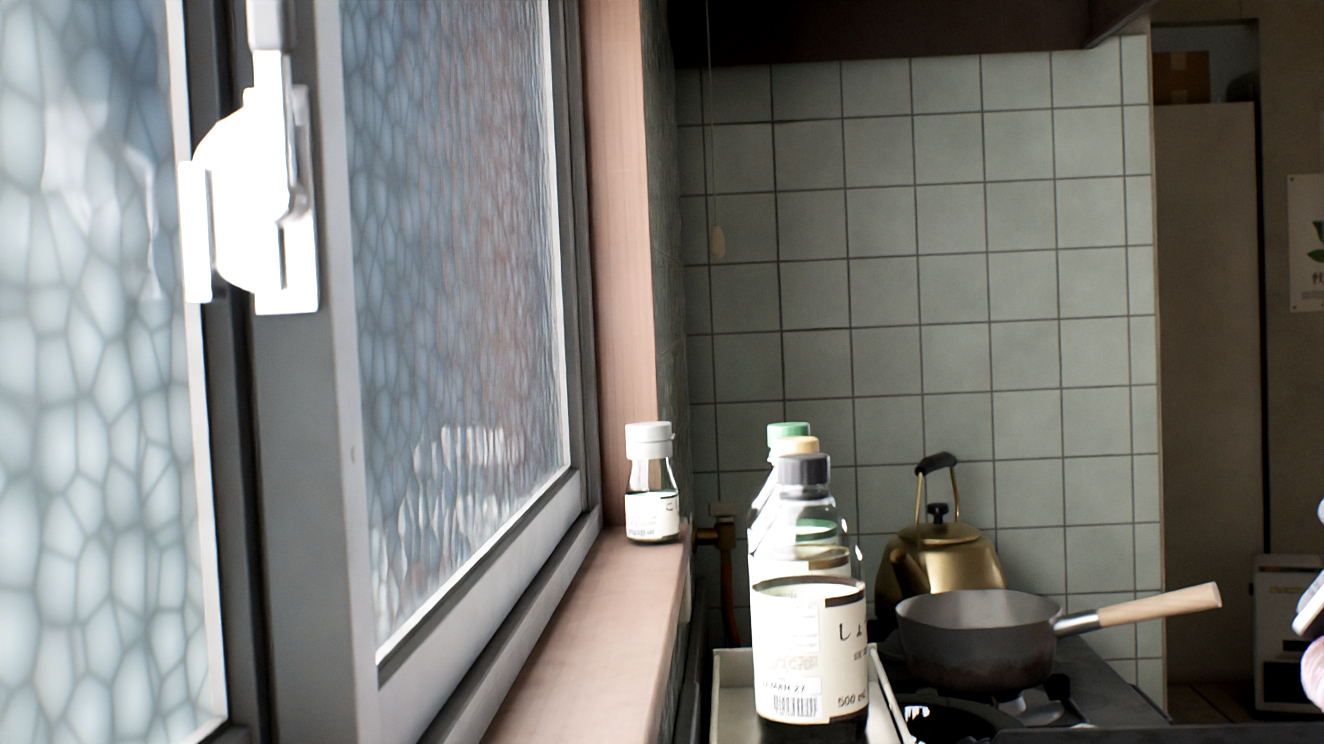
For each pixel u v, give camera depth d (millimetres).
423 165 654
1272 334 4208
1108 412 1979
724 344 1993
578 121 1148
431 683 573
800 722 772
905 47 1949
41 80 357
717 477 2005
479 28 820
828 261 1981
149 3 427
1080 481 1986
